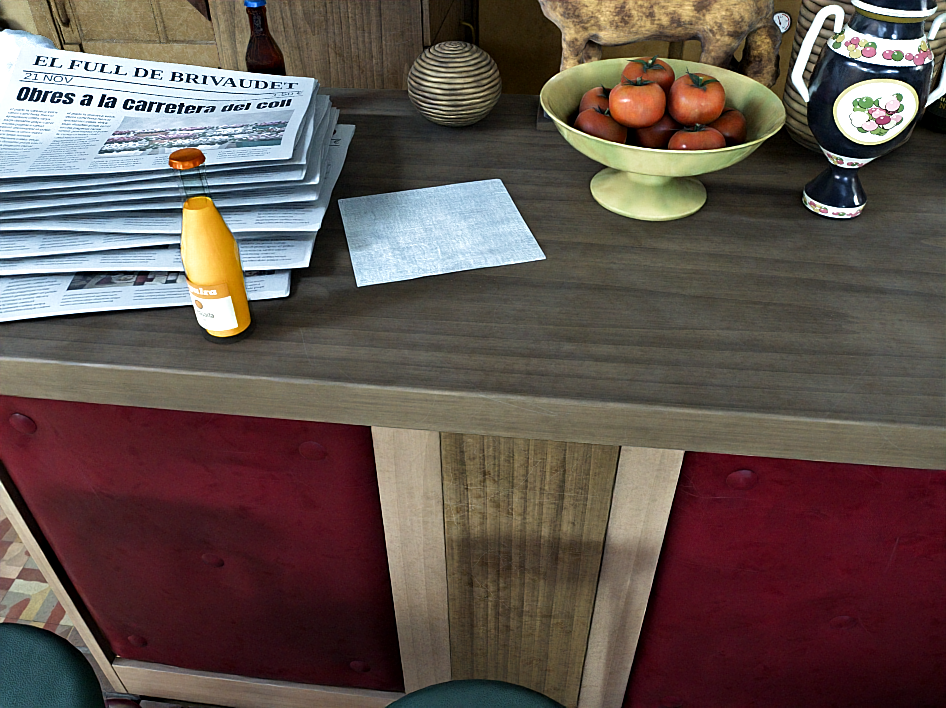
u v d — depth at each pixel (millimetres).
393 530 1056
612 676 1233
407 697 830
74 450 1027
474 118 1143
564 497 960
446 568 1099
